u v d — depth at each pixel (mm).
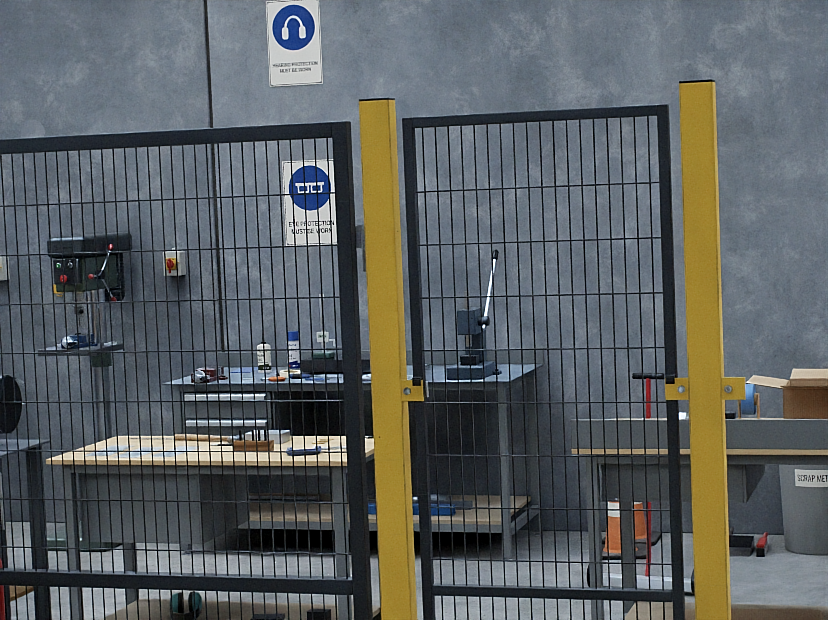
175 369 9854
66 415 10071
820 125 8754
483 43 9204
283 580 3517
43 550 7261
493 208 9261
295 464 6442
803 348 8866
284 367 9563
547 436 9279
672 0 8910
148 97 9767
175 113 9729
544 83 9130
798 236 8828
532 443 9176
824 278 8809
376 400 3420
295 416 9172
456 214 9321
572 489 9264
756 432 6002
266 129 3450
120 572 3636
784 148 8812
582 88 9076
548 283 9210
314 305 9589
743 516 9020
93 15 9820
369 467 9575
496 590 3388
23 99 9985
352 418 3448
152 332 9876
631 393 9133
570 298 9184
